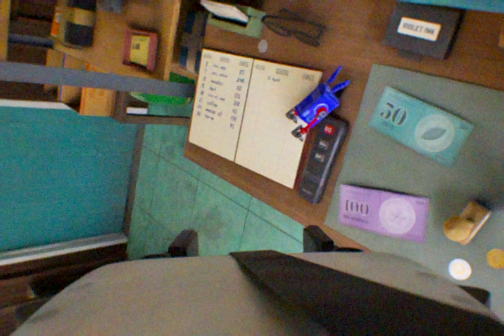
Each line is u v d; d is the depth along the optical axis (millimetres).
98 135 2405
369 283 52
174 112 2280
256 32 754
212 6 752
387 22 586
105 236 2665
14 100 1953
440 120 535
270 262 86
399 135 575
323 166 656
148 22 962
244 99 790
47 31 1428
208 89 866
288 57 718
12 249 2290
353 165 634
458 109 522
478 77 504
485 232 506
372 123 607
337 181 656
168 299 77
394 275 93
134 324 66
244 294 77
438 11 519
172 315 68
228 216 1998
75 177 2401
